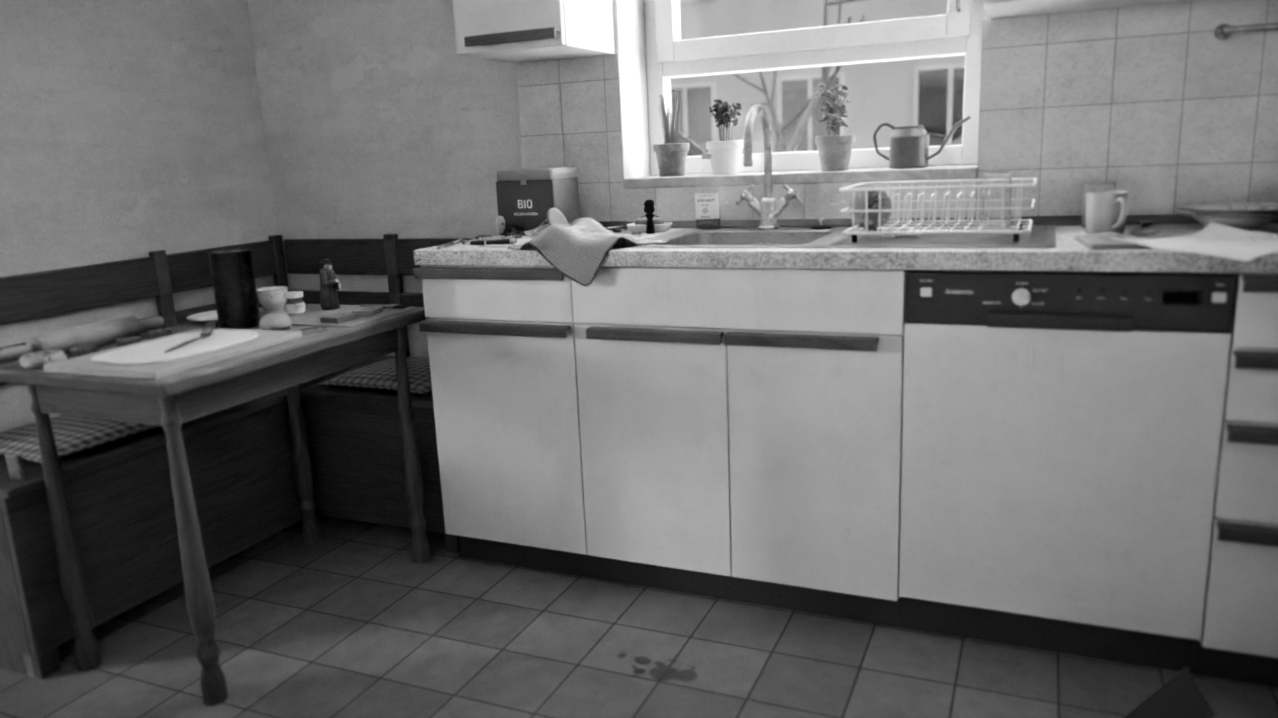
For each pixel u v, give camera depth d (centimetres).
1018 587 200.9
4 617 215.4
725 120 268.5
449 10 291.0
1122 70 221.2
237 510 265.7
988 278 189.2
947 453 200.8
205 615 197.5
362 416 276.8
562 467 241.9
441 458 257.5
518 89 286.7
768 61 274.4
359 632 230.3
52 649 217.2
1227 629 185.9
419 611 239.7
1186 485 183.2
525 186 268.8
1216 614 186.1
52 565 216.0
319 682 208.8
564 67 278.9
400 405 258.9
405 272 315.1
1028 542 197.9
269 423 275.2
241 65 321.0
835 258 199.3
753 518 222.9
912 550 208.7
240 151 322.5
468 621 233.4
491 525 255.5
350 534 291.6
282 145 329.6
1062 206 232.8
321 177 325.7
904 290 198.0
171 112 296.4
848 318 203.0
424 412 267.0
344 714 196.2
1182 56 215.8
